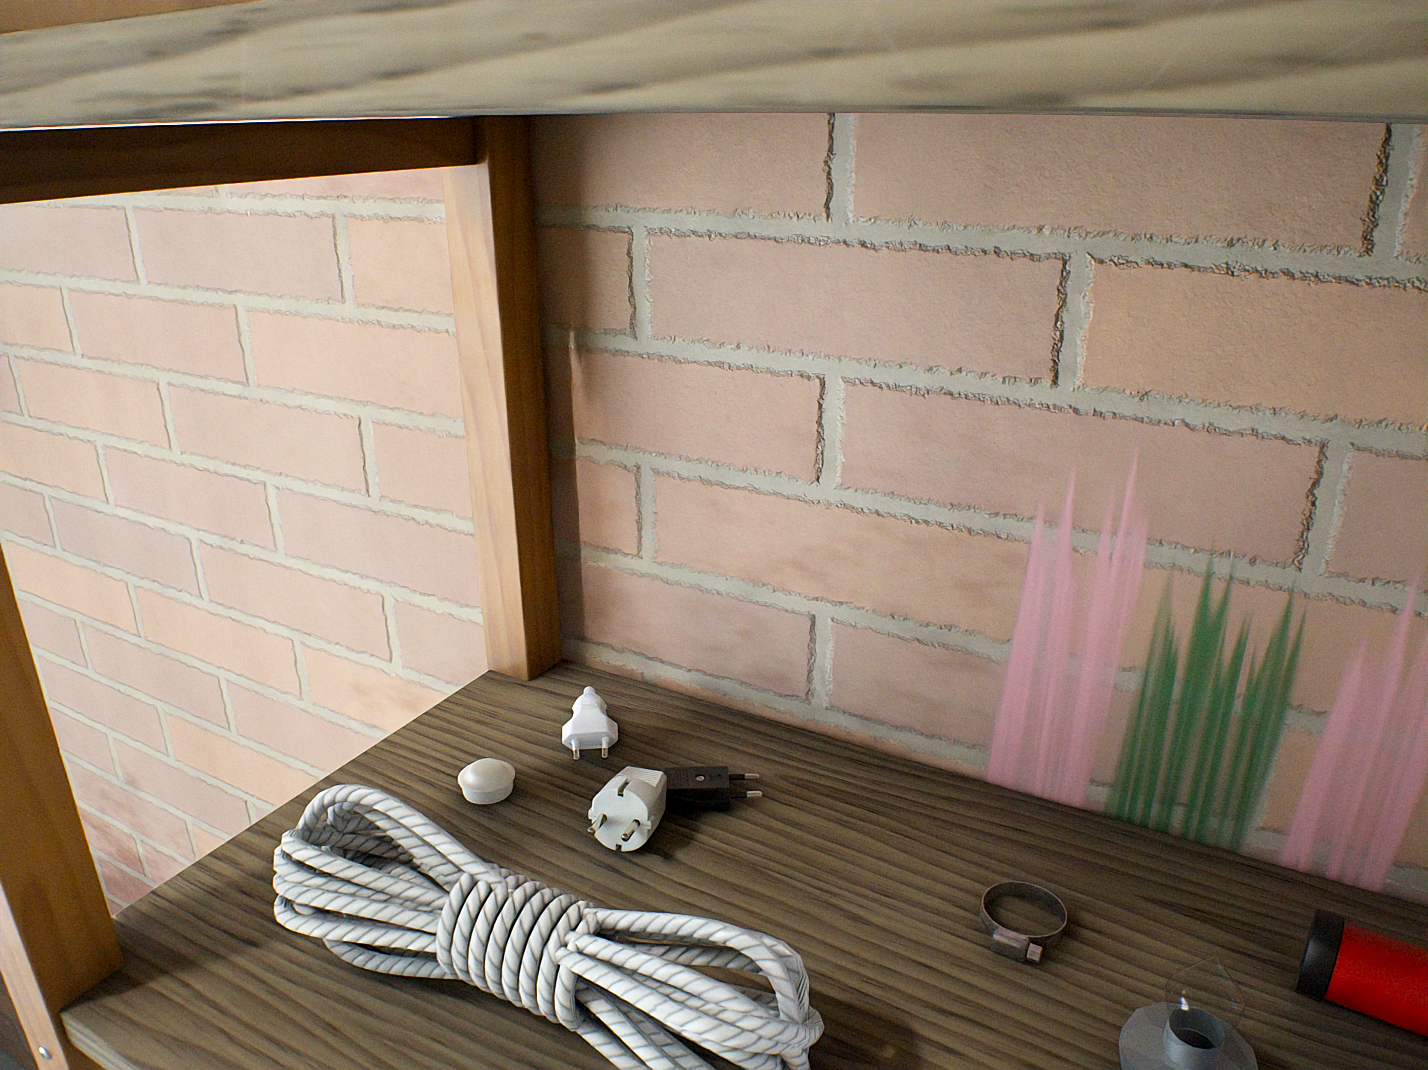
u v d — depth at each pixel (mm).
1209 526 526
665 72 161
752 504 659
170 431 950
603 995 429
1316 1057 439
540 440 705
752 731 686
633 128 611
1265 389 491
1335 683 520
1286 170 456
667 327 646
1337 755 529
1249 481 509
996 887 535
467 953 442
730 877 554
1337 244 456
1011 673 607
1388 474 477
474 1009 471
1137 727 579
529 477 702
